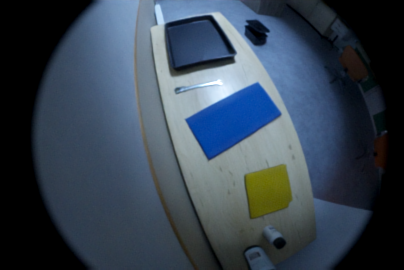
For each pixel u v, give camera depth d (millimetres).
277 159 376
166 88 416
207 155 373
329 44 1682
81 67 77
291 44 1546
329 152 1234
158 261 101
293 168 370
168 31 472
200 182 364
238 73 428
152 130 276
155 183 198
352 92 1438
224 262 311
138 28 308
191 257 180
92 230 51
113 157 118
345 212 378
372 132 1299
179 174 384
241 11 1703
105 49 123
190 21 478
